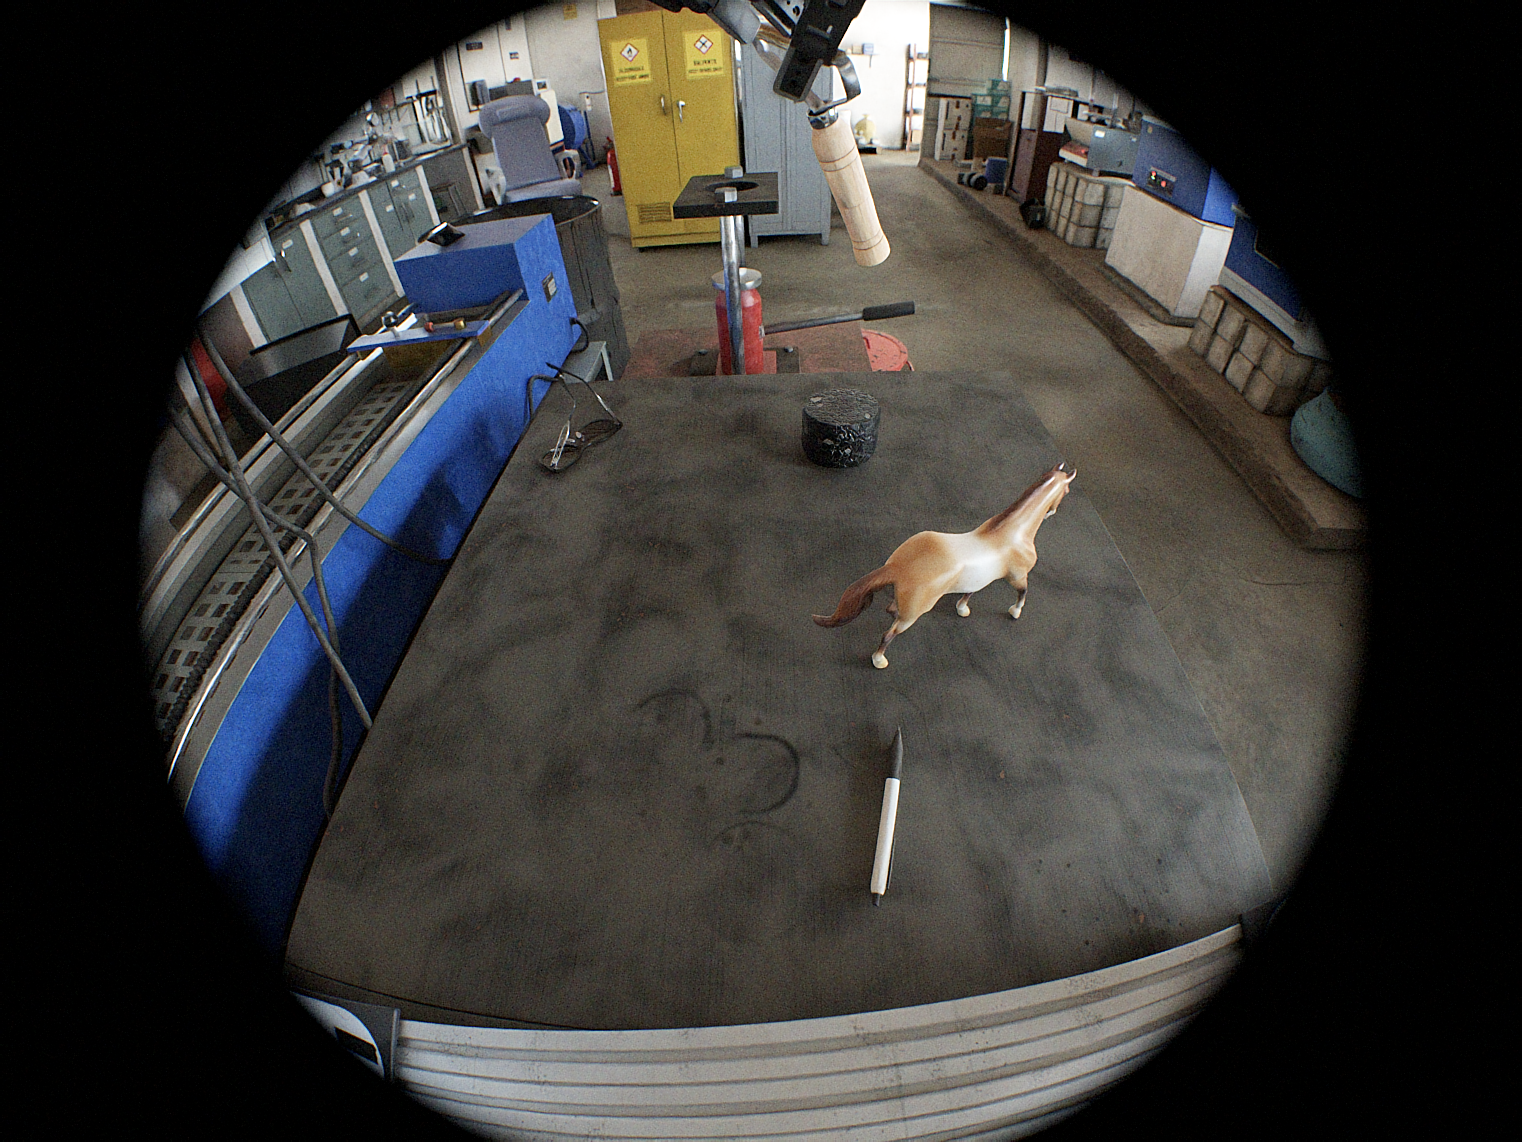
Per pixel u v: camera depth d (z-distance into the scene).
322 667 0.599
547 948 0.345
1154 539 1.688
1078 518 0.607
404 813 0.410
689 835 0.395
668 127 3.356
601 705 0.473
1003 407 0.775
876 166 6.386
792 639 0.512
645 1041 0.284
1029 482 0.655
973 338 2.731
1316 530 1.563
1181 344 2.467
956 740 0.435
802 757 0.433
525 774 0.432
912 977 0.325
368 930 0.349
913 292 3.200
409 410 0.780
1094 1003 0.280
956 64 5.539
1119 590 0.532
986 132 5.687
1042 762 0.417
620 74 3.097
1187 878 0.346
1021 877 0.361
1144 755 0.413
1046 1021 0.277
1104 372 2.464
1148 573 1.589
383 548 0.714
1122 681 0.461
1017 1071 0.264
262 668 0.512
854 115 7.180
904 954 0.334
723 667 0.494
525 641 0.525
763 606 0.541
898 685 0.473
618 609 0.547
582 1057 0.282
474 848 0.392
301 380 2.068
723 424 0.774
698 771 0.429
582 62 6.634
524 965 0.337
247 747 0.484
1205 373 2.260
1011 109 5.585
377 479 0.707
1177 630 1.440
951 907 0.352
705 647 0.510
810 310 3.049
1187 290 2.503
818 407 0.672
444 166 4.513
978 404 0.782
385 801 0.417
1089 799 0.394
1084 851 0.369
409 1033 0.281
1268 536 1.674
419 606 0.793
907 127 7.257
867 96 6.975
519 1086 0.265
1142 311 2.749
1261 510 1.765
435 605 0.563
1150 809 0.384
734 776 0.425
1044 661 0.481
